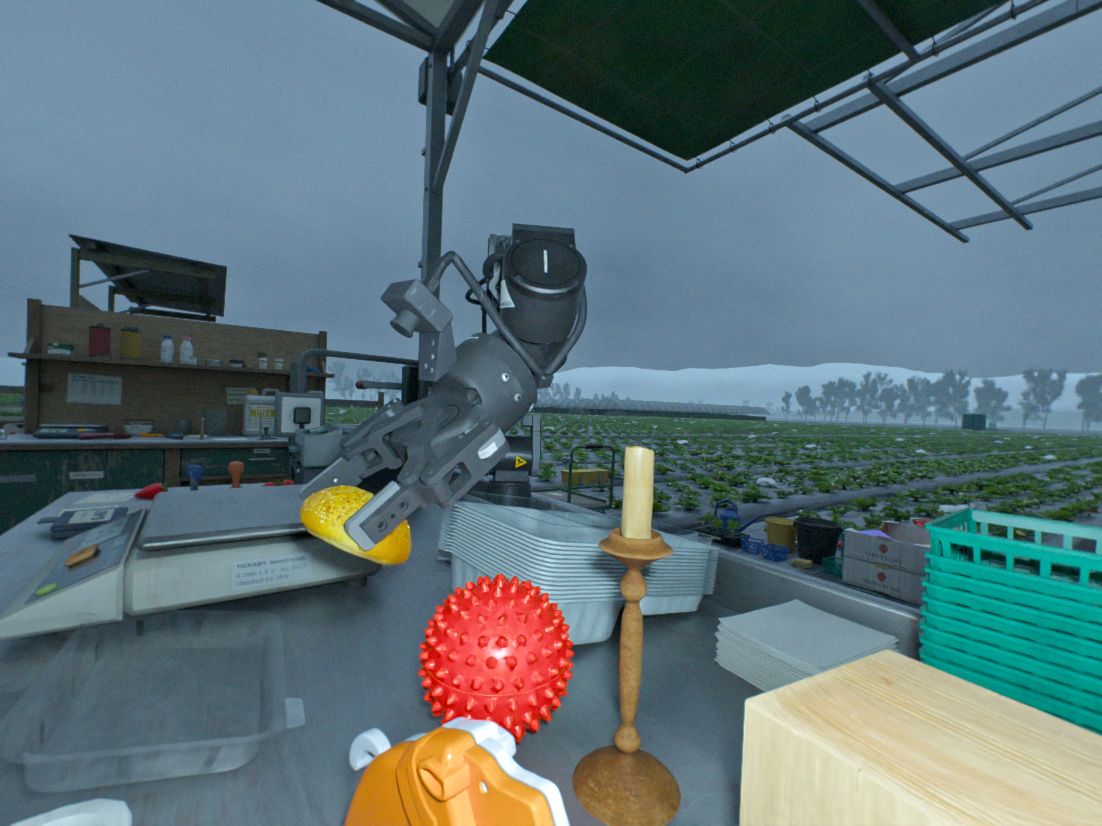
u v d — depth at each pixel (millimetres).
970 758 157
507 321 358
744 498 4396
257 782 263
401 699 342
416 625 457
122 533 523
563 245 347
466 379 335
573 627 406
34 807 242
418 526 828
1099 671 232
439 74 1452
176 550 458
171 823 236
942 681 204
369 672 374
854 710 181
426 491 284
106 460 2185
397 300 315
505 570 411
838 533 2559
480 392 335
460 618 288
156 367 2660
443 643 285
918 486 6172
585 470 3067
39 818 191
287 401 1139
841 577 2372
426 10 1412
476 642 276
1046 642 246
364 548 280
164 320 2690
